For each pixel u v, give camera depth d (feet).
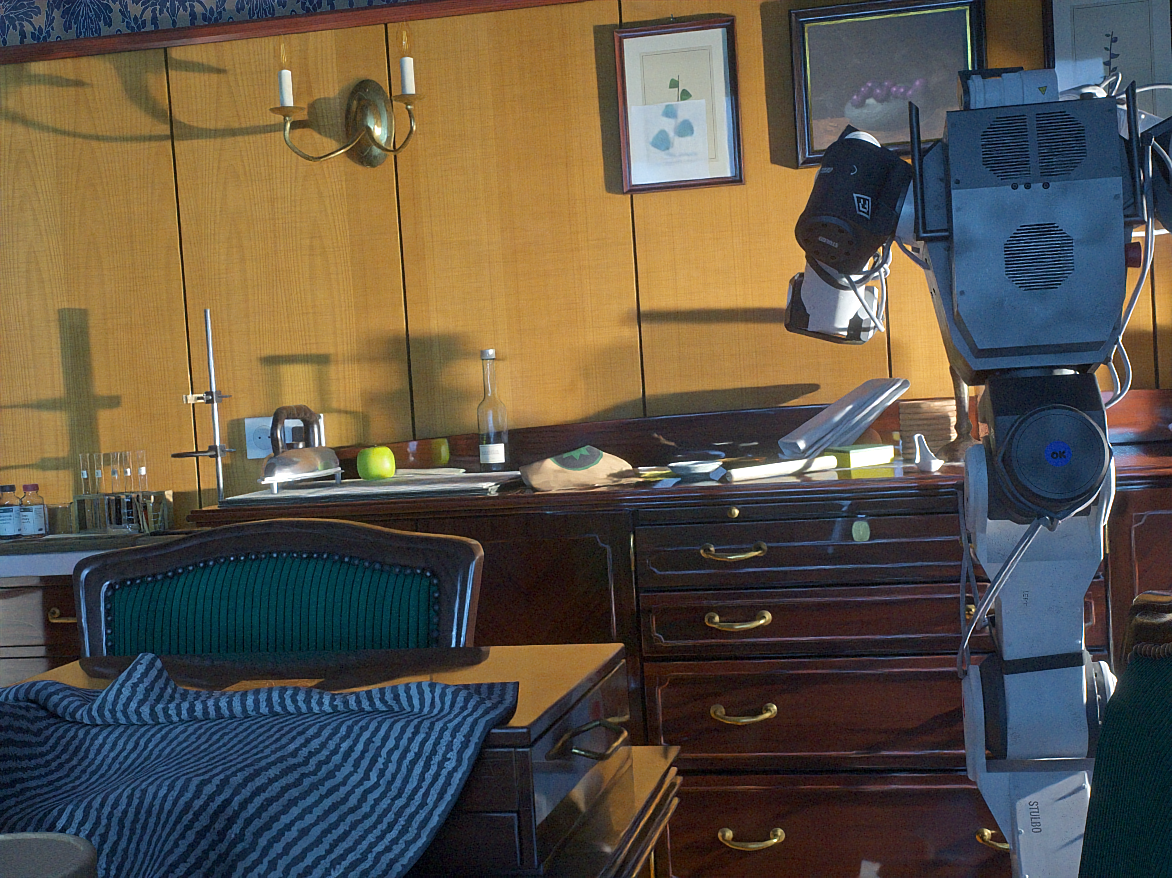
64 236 11.408
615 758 4.334
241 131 11.089
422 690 3.697
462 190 10.787
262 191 11.082
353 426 11.042
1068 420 6.232
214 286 11.195
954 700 8.545
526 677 4.107
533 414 10.773
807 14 10.214
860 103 10.201
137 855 3.339
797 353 10.385
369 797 3.507
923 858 8.627
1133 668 3.321
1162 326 9.915
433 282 10.865
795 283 7.896
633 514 8.921
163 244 11.256
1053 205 6.441
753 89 10.348
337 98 10.932
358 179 10.934
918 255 7.191
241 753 3.516
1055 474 6.212
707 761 8.843
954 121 6.529
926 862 8.625
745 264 10.422
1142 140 6.668
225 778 3.358
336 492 9.378
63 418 11.490
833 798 8.709
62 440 11.502
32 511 11.228
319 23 10.887
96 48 11.233
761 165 10.365
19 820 3.449
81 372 11.441
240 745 3.576
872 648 8.621
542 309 10.719
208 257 11.192
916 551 8.542
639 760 4.564
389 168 10.884
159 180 11.235
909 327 10.229
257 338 11.151
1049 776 7.215
